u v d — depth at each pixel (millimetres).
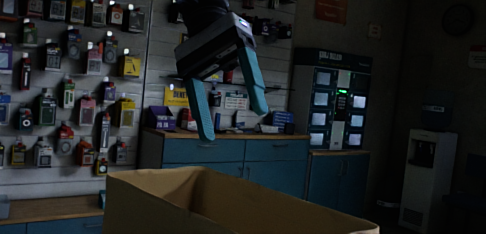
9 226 2417
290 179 3600
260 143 3372
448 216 3971
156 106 3181
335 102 3892
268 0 3703
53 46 2662
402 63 4875
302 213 373
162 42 3206
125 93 3091
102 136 2943
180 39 3271
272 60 3805
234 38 610
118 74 3005
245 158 3306
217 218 450
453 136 4265
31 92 2732
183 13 669
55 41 2777
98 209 2745
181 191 456
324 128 3897
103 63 2968
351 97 4054
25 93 2713
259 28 3555
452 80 4422
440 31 4543
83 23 2764
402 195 4398
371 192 4859
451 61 4438
